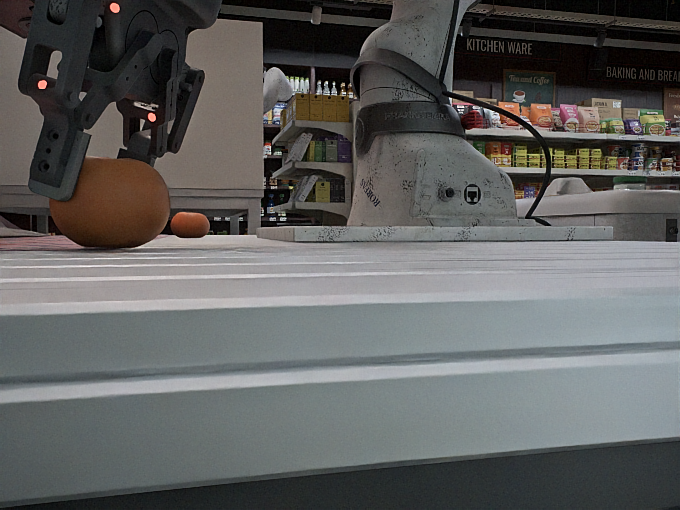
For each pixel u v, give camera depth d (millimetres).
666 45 6178
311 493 108
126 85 319
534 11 5505
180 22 358
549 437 107
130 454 91
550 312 111
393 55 665
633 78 7314
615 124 4310
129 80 320
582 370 108
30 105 1923
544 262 207
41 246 389
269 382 96
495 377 104
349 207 3775
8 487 87
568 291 113
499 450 105
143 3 321
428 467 113
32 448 87
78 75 289
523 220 688
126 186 321
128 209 320
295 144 3848
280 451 96
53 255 269
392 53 666
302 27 5903
